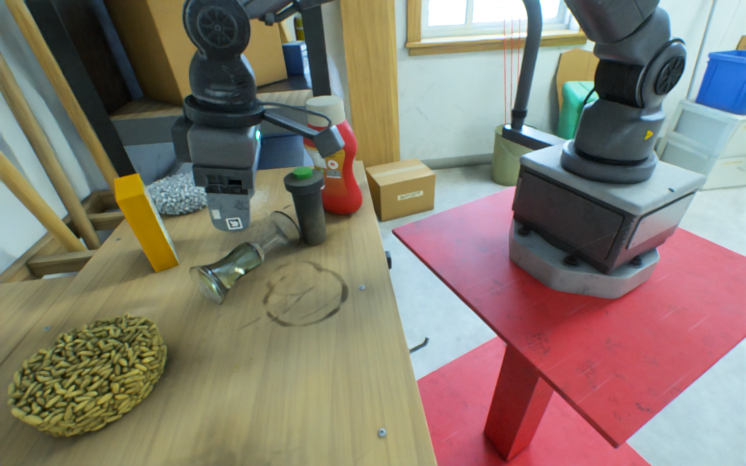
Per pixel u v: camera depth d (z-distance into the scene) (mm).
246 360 364
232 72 298
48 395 300
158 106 781
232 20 270
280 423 310
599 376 454
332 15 2035
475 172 2633
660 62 427
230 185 341
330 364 356
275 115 338
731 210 2088
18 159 585
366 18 1958
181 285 461
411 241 706
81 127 640
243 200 355
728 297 554
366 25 1973
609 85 476
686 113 2319
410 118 2450
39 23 597
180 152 335
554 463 1027
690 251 648
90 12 718
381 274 464
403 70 2263
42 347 387
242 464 284
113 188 705
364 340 378
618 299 559
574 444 1067
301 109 334
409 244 699
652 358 472
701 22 2361
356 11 1936
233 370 355
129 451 295
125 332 355
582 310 544
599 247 522
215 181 337
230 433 304
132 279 475
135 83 853
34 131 557
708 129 2195
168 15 683
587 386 443
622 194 482
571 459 1034
